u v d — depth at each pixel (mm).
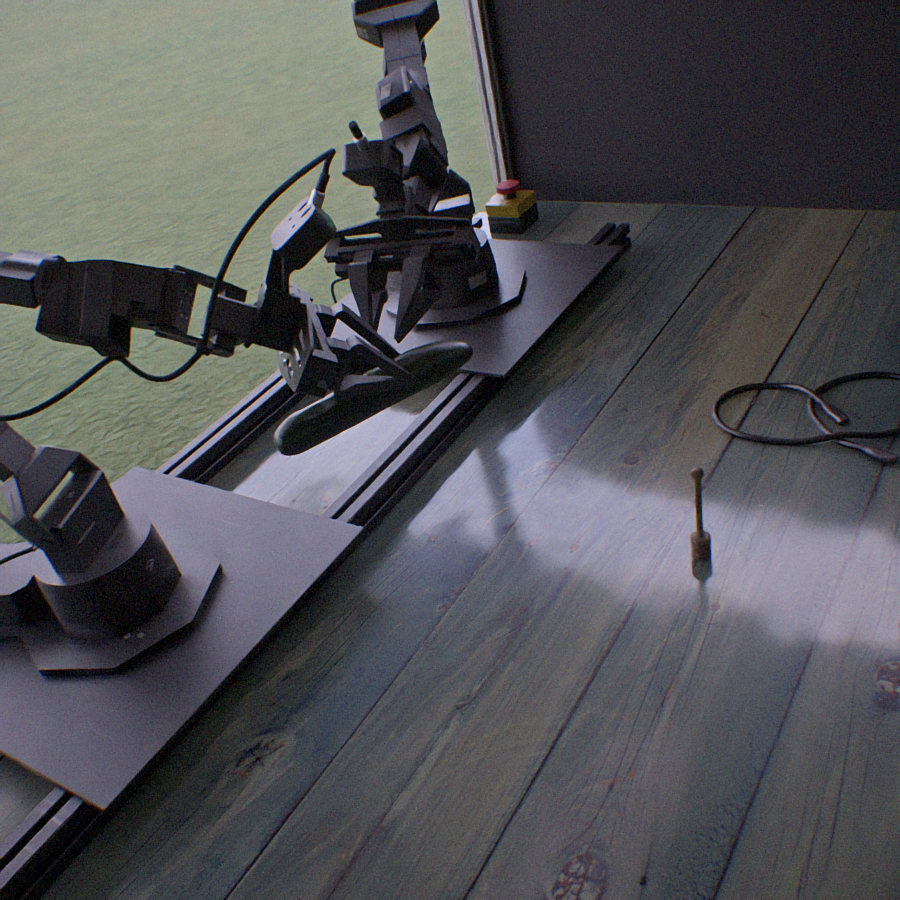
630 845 721
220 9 10031
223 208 4629
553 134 1707
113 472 2829
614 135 1645
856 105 1412
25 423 3207
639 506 1035
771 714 789
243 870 772
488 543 1037
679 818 731
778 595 892
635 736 799
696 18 1460
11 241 4907
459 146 4653
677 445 1108
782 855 691
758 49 1439
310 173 4795
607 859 716
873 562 900
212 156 5432
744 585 910
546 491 1089
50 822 801
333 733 868
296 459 1252
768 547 945
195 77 7376
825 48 1389
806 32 1390
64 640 965
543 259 1483
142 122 6496
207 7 10352
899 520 938
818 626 853
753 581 912
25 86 8649
